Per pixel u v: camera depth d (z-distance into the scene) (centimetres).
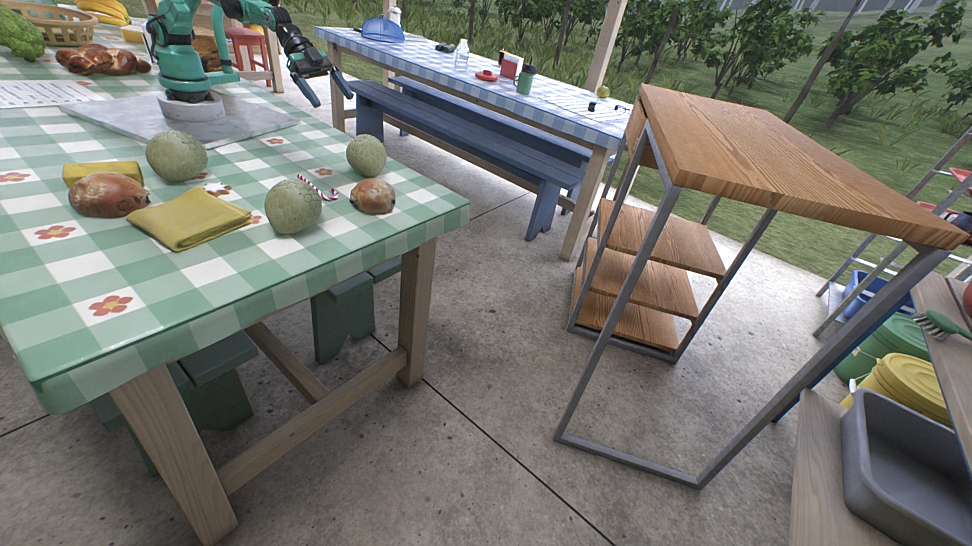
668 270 187.0
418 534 105.7
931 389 140.4
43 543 94.7
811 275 261.5
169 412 70.5
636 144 132.7
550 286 204.0
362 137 100.5
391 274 125.9
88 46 129.1
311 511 106.0
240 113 120.6
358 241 80.2
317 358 142.4
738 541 118.7
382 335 159.0
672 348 172.1
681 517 121.0
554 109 198.6
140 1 621.7
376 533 104.4
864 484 105.1
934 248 75.1
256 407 126.4
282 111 132.8
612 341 175.4
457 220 101.3
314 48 78.4
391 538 104.1
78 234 68.6
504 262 214.5
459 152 289.5
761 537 120.8
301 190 75.3
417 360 135.7
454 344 161.6
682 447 140.5
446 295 185.0
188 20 97.8
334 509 107.2
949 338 89.6
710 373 172.5
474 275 200.9
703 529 119.4
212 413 111.5
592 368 111.9
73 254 64.7
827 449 123.9
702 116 125.3
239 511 103.7
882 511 103.1
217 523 94.7
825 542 101.3
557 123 192.0
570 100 221.8
